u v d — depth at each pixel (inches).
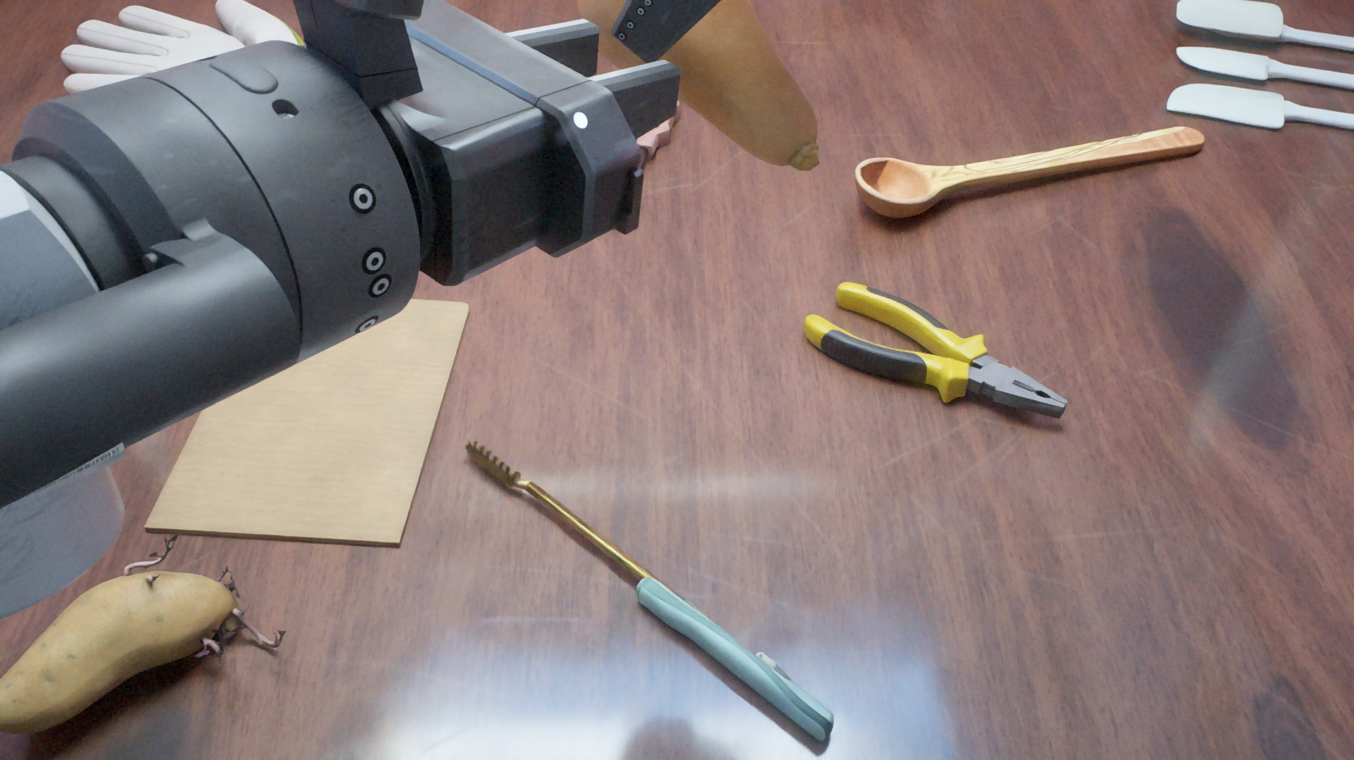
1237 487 29.47
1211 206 37.15
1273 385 31.89
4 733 24.63
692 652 25.98
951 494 29.14
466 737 24.56
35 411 10.06
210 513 28.21
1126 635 26.51
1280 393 31.69
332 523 28.05
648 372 31.86
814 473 29.52
